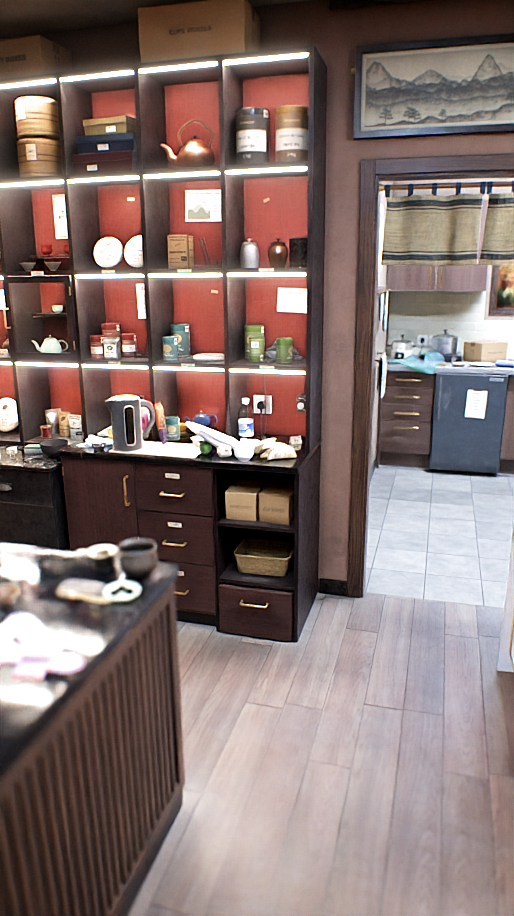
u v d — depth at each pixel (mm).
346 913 1697
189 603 3044
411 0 2566
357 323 2989
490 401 5113
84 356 3139
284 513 2857
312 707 2527
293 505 2902
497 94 2591
